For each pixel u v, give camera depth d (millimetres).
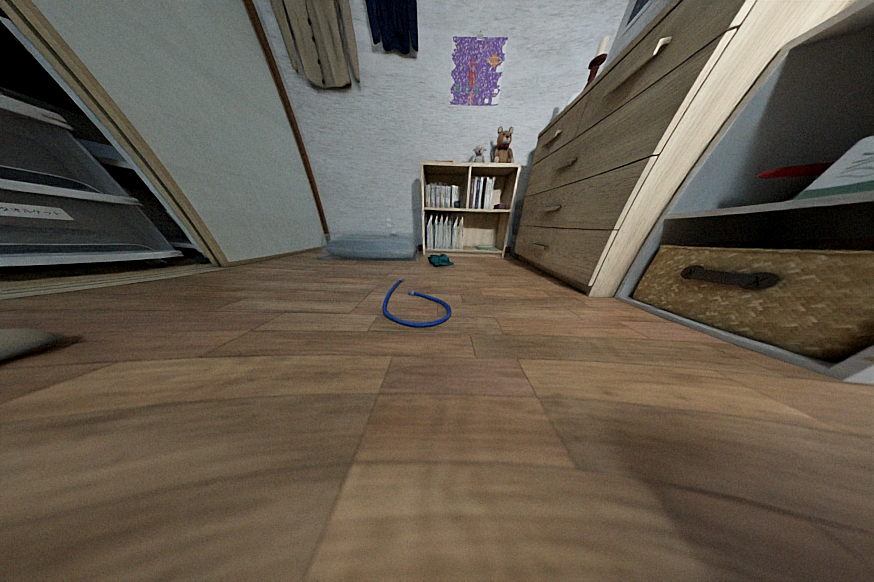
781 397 410
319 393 351
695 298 627
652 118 654
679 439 314
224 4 1208
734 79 587
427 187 1500
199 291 759
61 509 255
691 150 637
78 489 267
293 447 275
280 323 566
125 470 275
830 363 487
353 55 1360
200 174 988
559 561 202
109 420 331
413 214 1801
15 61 1361
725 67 577
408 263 1364
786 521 259
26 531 246
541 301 782
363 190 1718
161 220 1128
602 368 436
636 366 449
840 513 276
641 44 737
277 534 213
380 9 1322
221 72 1129
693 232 716
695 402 377
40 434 325
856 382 466
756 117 603
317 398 341
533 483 245
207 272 963
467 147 1590
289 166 1441
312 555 201
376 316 621
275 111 1380
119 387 382
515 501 231
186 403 344
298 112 1525
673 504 250
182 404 343
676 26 654
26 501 266
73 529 241
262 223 1228
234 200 1098
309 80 1436
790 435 347
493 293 852
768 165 648
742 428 345
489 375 399
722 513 252
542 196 1216
